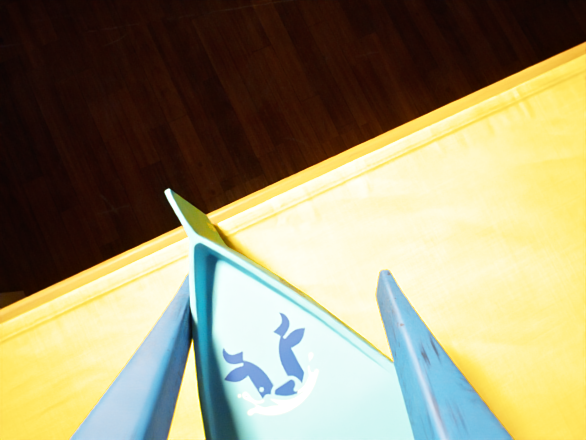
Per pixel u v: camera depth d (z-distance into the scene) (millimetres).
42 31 1146
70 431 198
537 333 218
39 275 1067
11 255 1068
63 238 1082
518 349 216
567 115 234
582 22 1254
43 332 203
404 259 218
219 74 1162
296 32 1191
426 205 222
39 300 205
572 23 1252
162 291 208
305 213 218
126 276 208
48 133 1112
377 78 1190
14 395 198
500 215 224
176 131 1135
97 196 1100
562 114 234
